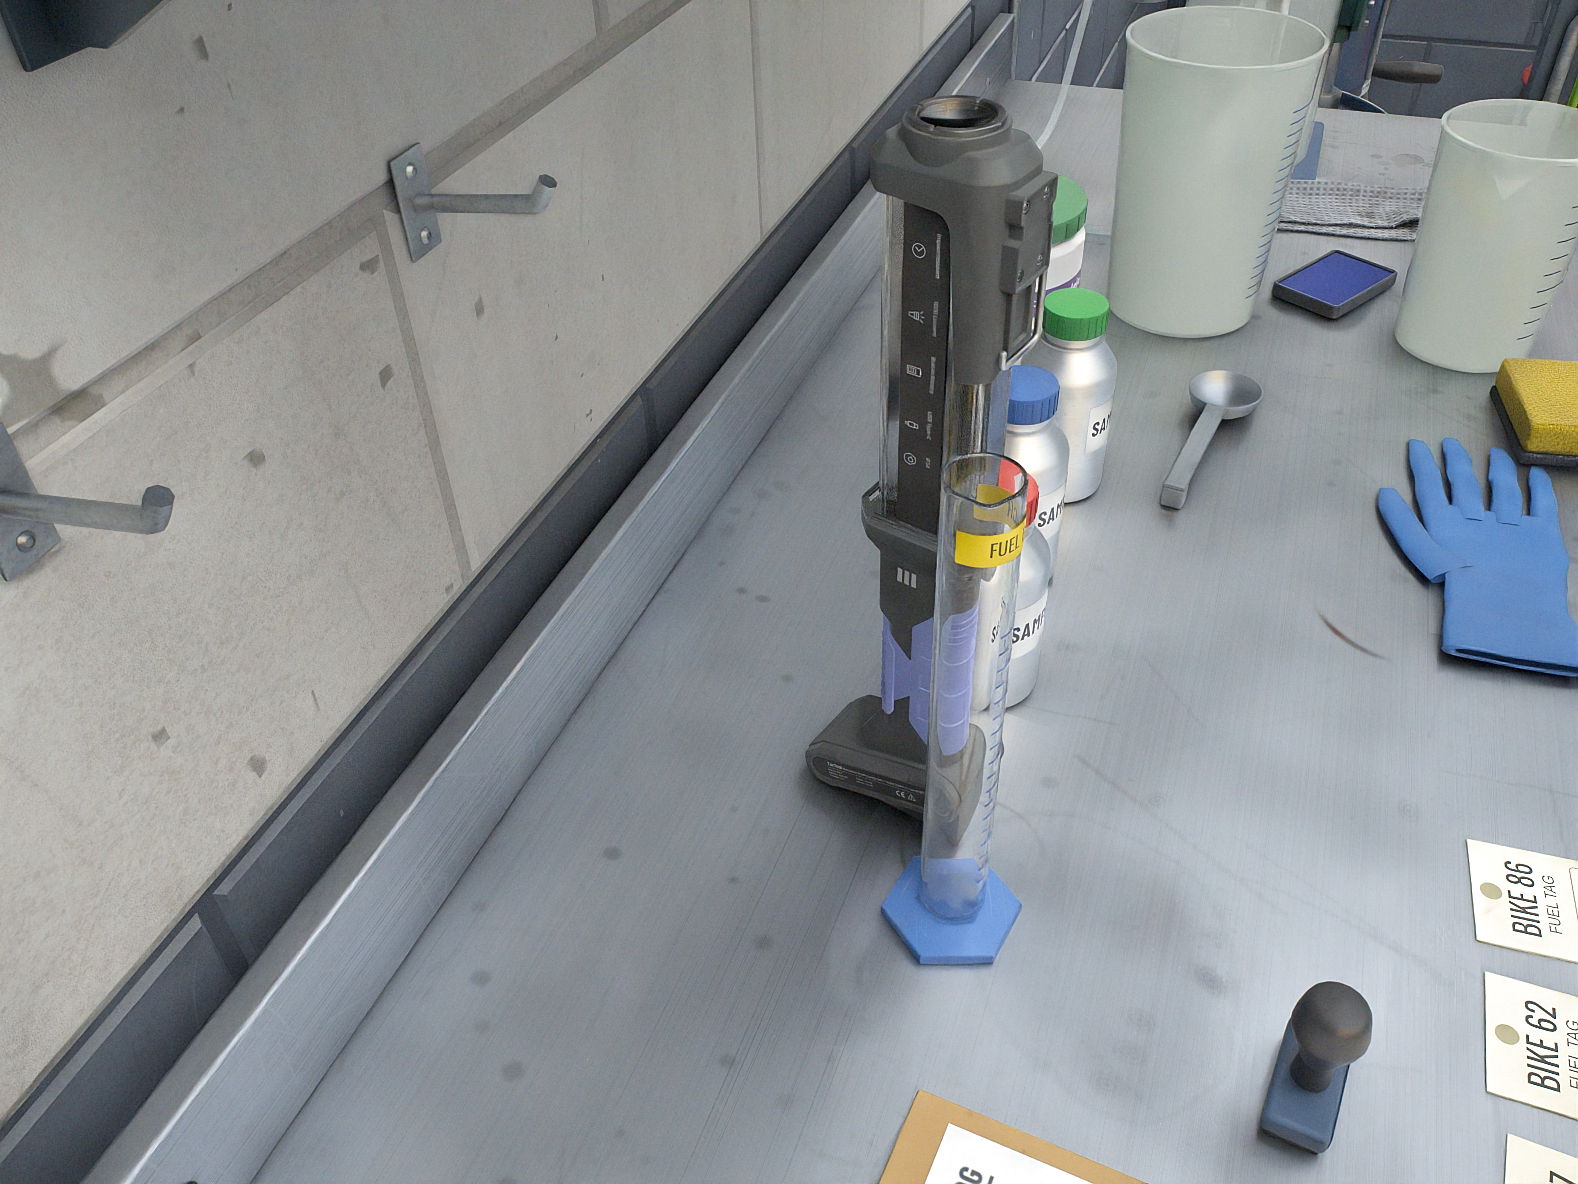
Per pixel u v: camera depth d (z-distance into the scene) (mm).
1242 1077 544
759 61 858
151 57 404
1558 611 743
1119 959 589
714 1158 524
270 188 463
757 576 806
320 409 512
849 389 970
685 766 687
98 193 396
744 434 884
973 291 456
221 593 481
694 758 691
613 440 764
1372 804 652
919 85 1230
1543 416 855
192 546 462
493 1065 559
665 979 589
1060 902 614
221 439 464
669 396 829
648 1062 558
